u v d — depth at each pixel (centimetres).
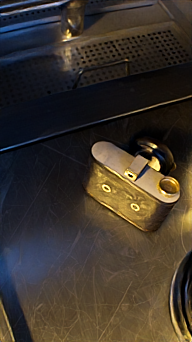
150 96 44.8
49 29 73.3
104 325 31.2
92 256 34.2
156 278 33.8
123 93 44.6
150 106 44.0
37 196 36.7
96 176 33.8
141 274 33.8
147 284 33.4
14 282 32.3
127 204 34.0
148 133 41.7
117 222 36.2
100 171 32.9
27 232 34.7
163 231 36.1
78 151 39.7
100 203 37.0
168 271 34.2
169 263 34.6
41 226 35.2
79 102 43.2
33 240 34.4
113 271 33.7
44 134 40.6
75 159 39.2
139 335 31.1
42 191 37.0
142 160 31.6
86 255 34.2
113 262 34.1
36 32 72.6
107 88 44.7
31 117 41.5
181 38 75.6
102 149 32.9
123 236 35.5
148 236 35.7
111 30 73.0
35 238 34.5
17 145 39.7
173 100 44.9
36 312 31.2
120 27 75.7
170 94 45.3
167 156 35.1
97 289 32.8
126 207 34.4
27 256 33.6
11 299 31.5
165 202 30.8
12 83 65.0
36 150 39.2
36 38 71.7
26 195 36.6
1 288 31.9
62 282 32.8
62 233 35.1
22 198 36.4
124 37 73.8
